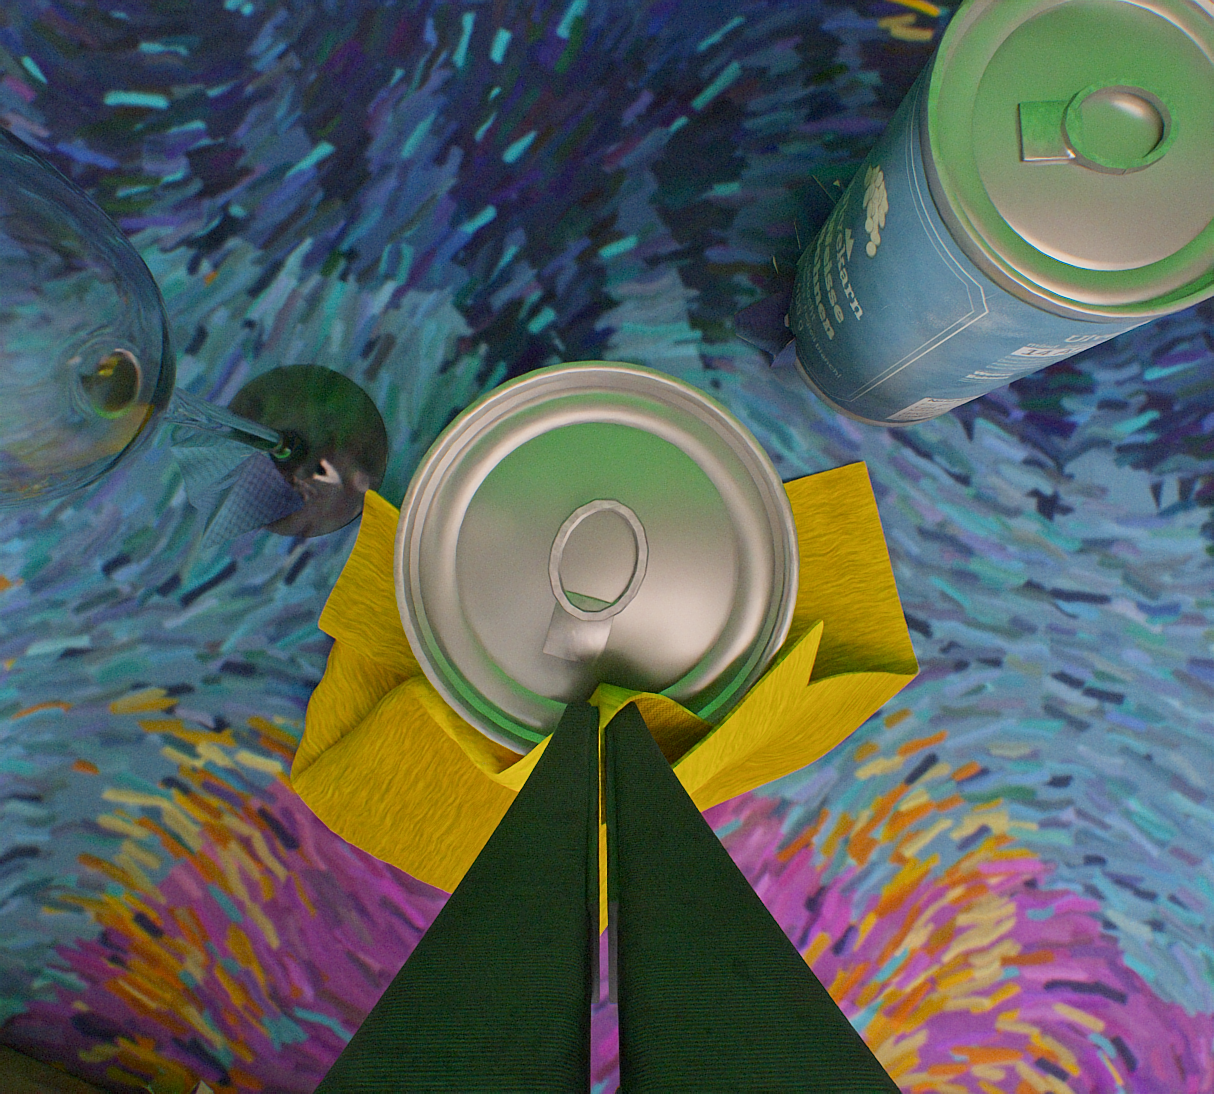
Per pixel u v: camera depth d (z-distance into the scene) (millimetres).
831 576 238
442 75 236
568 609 128
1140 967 242
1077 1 132
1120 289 132
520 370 237
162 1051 237
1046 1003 241
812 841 240
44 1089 219
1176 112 129
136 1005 237
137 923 236
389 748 216
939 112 132
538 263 237
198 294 235
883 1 238
